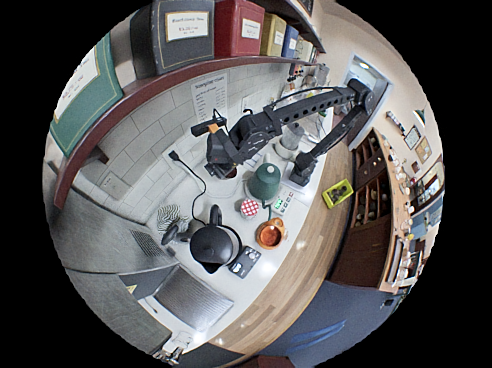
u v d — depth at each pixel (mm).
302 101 244
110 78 51
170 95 297
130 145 271
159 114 308
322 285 986
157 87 120
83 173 134
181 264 409
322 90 1743
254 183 510
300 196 614
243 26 134
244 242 494
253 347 465
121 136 226
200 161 673
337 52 881
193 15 53
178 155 453
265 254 471
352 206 1513
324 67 1043
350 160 2079
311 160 466
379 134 1307
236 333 643
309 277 1068
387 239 500
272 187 479
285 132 611
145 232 398
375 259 518
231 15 94
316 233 1357
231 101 583
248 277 417
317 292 940
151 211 497
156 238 446
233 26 126
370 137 1606
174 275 361
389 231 522
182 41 96
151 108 269
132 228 323
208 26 96
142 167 355
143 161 348
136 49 70
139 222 440
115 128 195
